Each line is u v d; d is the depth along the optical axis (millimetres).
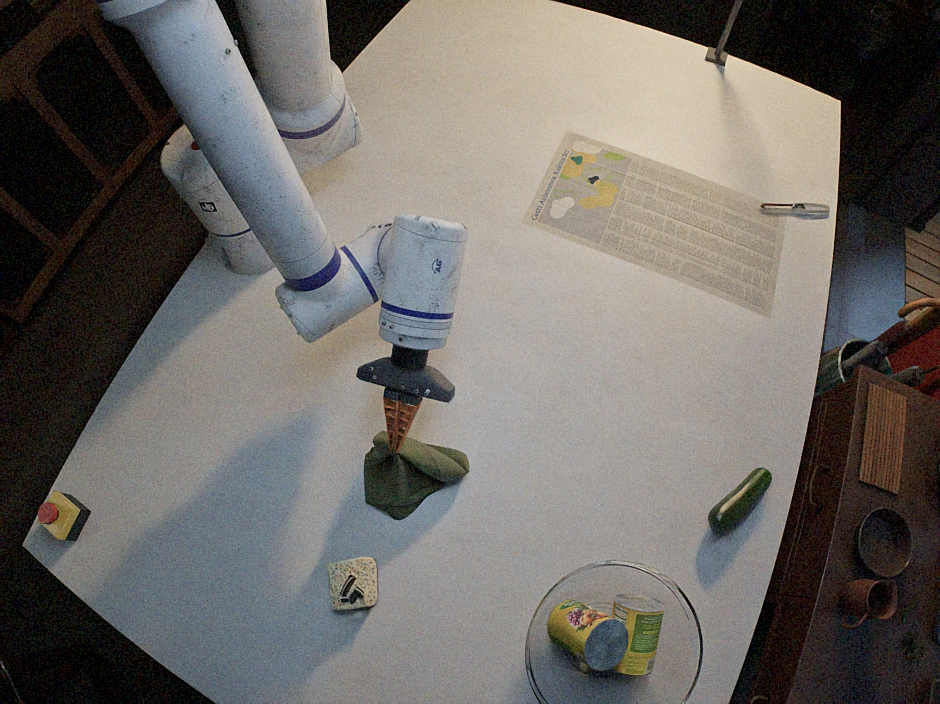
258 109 487
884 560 759
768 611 1074
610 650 640
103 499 841
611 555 793
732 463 843
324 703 712
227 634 753
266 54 606
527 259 1012
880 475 818
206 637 750
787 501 812
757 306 959
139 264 2054
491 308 972
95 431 893
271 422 895
